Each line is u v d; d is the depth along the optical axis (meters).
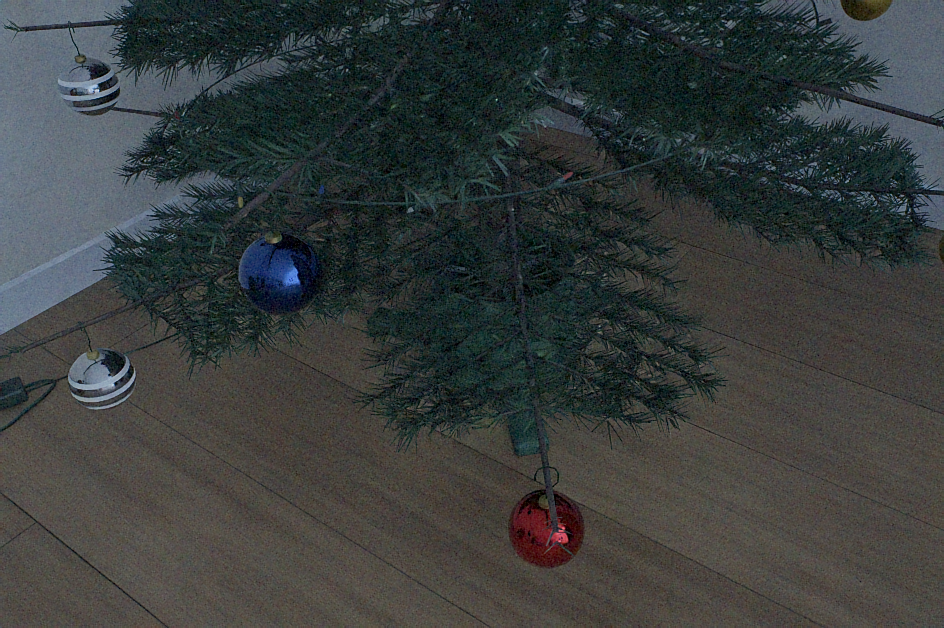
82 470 1.113
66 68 0.903
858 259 1.412
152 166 1.118
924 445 1.083
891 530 0.983
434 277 0.835
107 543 1.018
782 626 0.893
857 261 1.407
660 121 0.678
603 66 0.745
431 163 0.646
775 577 0.940
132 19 0.880
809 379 1.189
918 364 1.203
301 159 0.632
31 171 1.315
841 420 1.124
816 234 0.903
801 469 1.061
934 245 1.434
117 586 0.971
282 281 0.607
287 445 1.133
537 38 0.752
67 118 1.333
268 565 0.983
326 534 1.014
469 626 0.909
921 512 1.001
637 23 0.812
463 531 1.009
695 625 0.899
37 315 1.389
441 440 1.128
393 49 0.801
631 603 0.923
